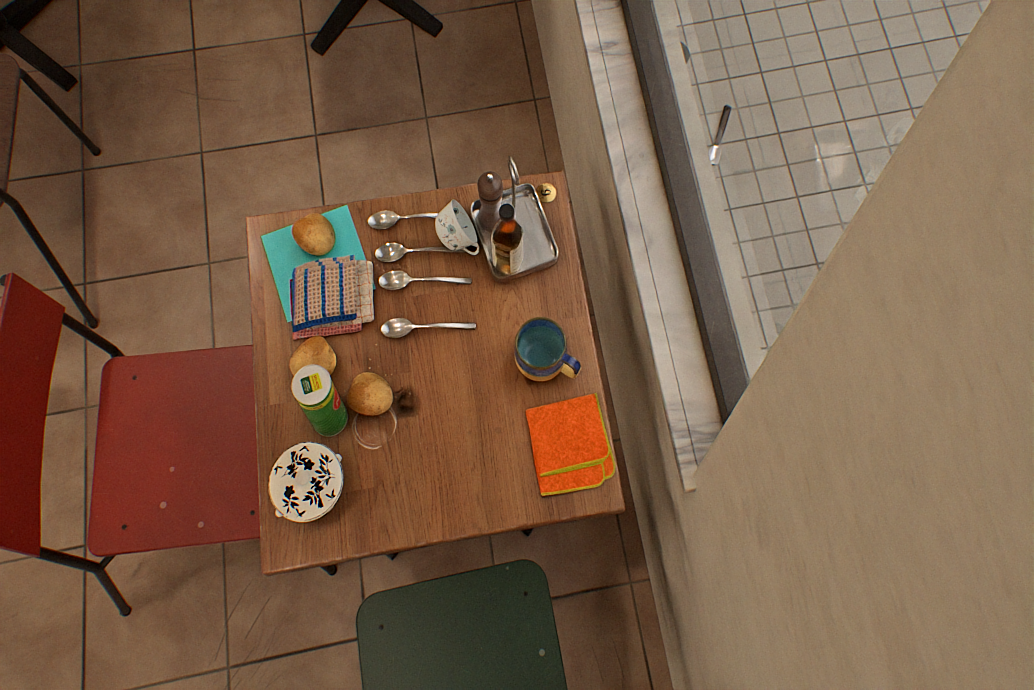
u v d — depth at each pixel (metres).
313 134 2.919
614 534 2.496
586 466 1.785
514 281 1.923
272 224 1.969
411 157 2.891
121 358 2.184
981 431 0.770
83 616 2.437
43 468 2.566
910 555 0.931
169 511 2.064
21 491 1.836
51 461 2.573
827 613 1.185
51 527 2.513
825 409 1.083
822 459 1.117
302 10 3.077
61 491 2.545
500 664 1.953
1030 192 0.664
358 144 2.907
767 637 1.465
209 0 3.087
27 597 2.454
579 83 2.395
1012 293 0.701
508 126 2.927
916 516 0.905
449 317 1.897
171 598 2.449
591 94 2.249
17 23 3.010
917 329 0.845
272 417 1.827
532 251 1.942
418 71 2.998
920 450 0.875
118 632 2.422
